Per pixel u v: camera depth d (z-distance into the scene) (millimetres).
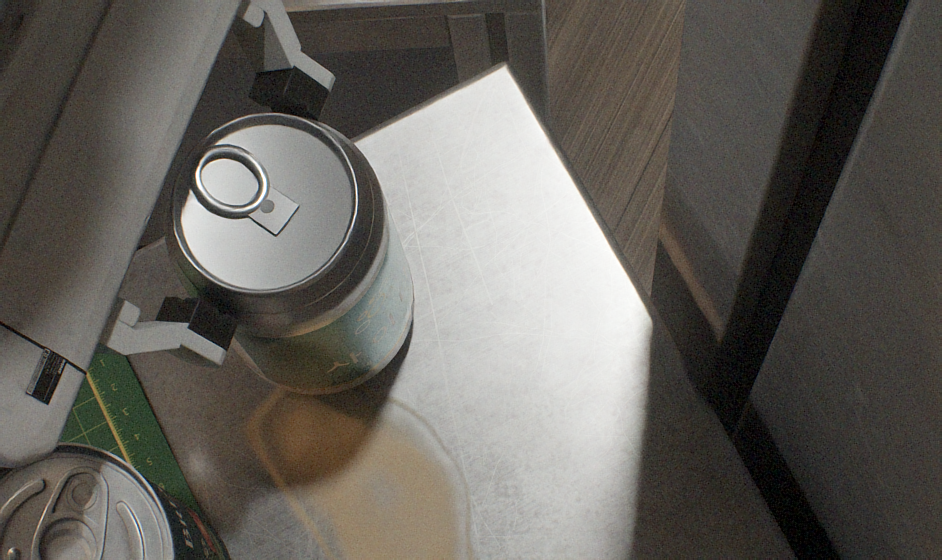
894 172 355
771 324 589
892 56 324
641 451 604
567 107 1576
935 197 338
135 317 483
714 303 600
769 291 568
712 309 609
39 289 454
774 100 412
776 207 484
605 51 1588
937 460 427
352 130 1315
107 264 468
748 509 596
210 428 615
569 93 1579
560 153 635
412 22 757
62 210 458
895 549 517
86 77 462
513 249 626
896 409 442
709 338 640
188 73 484
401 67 1326
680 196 567
